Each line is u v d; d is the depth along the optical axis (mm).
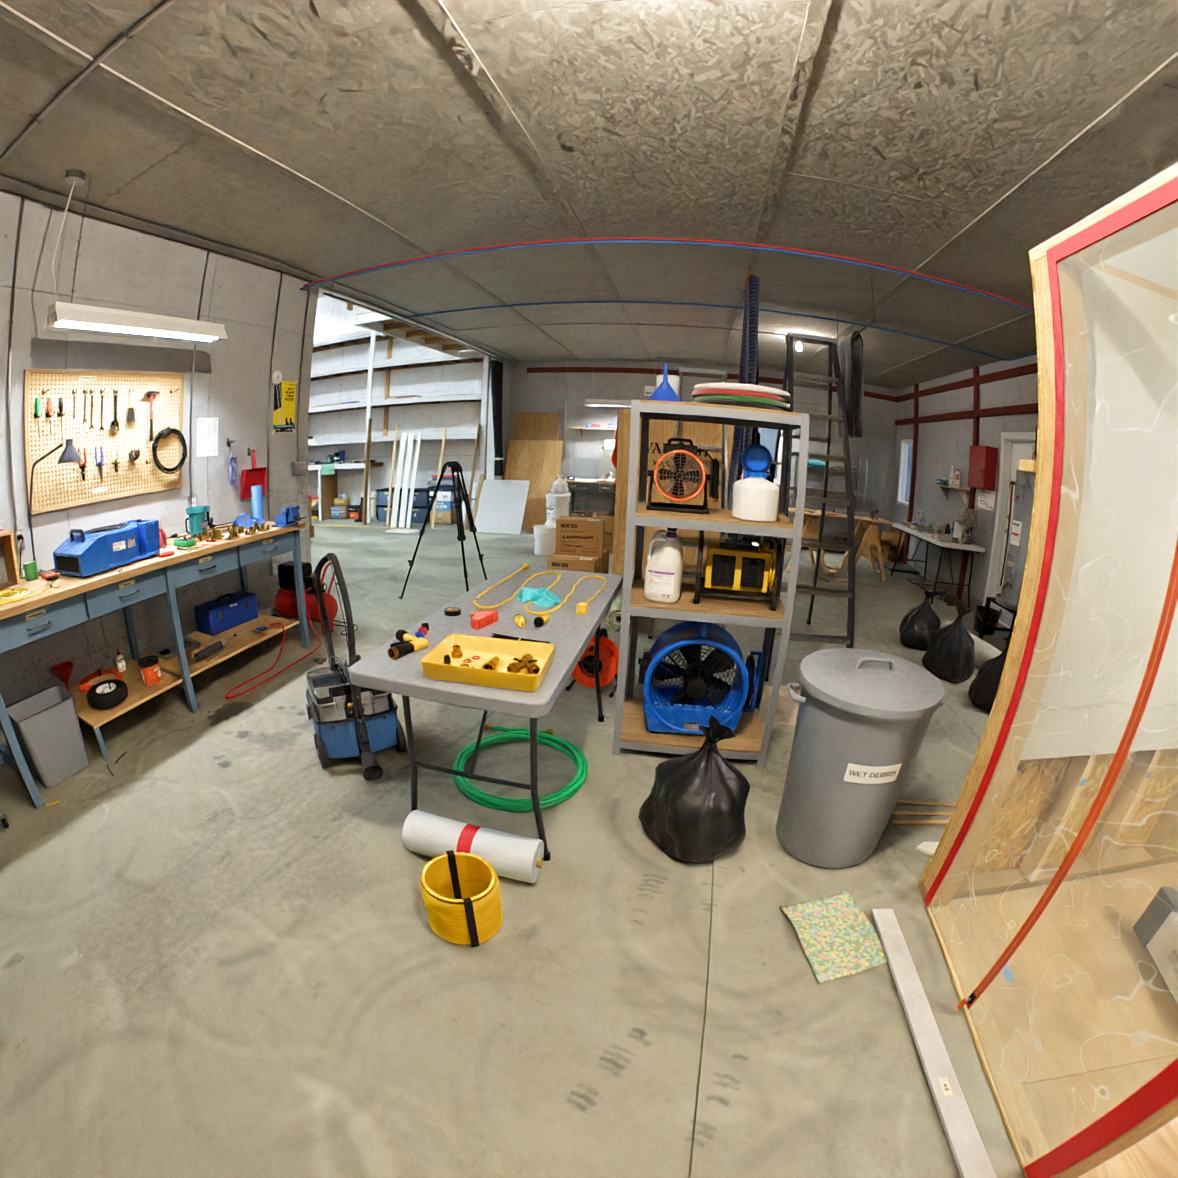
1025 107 883
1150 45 473
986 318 3144
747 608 2243
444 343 7637
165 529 2686
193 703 2343
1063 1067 570
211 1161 455
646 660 2497
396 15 902
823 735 1534
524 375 8929
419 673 1477
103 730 1938
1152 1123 274
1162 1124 271
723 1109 738
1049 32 584
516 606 2158
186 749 2002
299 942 1153
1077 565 978
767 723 2250
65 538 1881
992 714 1218
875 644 3942
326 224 2563
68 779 1484
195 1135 491
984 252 2081
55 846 1111
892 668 1585
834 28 865
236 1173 451
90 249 1579
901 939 1170
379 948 1211
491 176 2227
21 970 646
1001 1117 528
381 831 1762
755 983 1133
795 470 8357
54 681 1813
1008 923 1088
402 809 1915
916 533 5659
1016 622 1149
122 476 2241
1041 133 962
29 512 1582
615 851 1768
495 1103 761
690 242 2939
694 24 982
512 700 1356
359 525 9142
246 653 3245
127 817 1420
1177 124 629
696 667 2460
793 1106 713
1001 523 4535
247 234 2403
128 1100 498
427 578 5548
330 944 1180
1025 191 1331
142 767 1761
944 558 5997
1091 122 800
